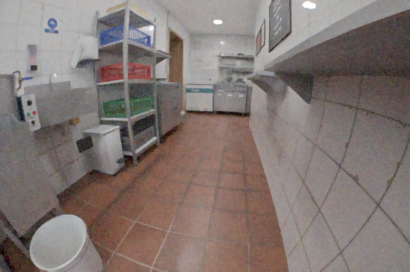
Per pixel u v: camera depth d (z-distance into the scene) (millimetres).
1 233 325
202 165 1596
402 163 158
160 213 947
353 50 157
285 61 389
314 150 585
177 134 2526
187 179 1348
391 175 185
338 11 310
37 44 527
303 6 558
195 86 4102
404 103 152
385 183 199
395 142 182
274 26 1165
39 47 583
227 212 985
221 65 4147
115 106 1563
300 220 600
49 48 671
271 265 595
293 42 793
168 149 1947
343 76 374
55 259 383
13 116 325
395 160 179
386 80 196
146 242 719
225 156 1810
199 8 2386
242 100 3993
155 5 1948
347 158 362
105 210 891
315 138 584
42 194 356
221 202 1081
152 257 636
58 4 567
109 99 1532
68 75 933
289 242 646
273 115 1334
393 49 87
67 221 501
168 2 2083
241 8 2281
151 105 1769
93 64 1186
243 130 2868
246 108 4050
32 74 599
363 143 294
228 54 3928
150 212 945
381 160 223
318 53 236
